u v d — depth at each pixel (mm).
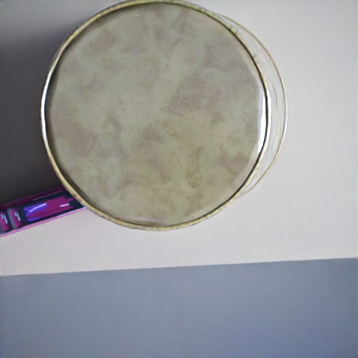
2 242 298
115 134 187
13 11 288
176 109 185
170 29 183
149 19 183
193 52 183
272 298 56
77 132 188
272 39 278
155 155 187
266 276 59
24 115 292
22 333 53
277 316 53
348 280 58
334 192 281
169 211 188
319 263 61
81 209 267
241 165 185
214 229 288
